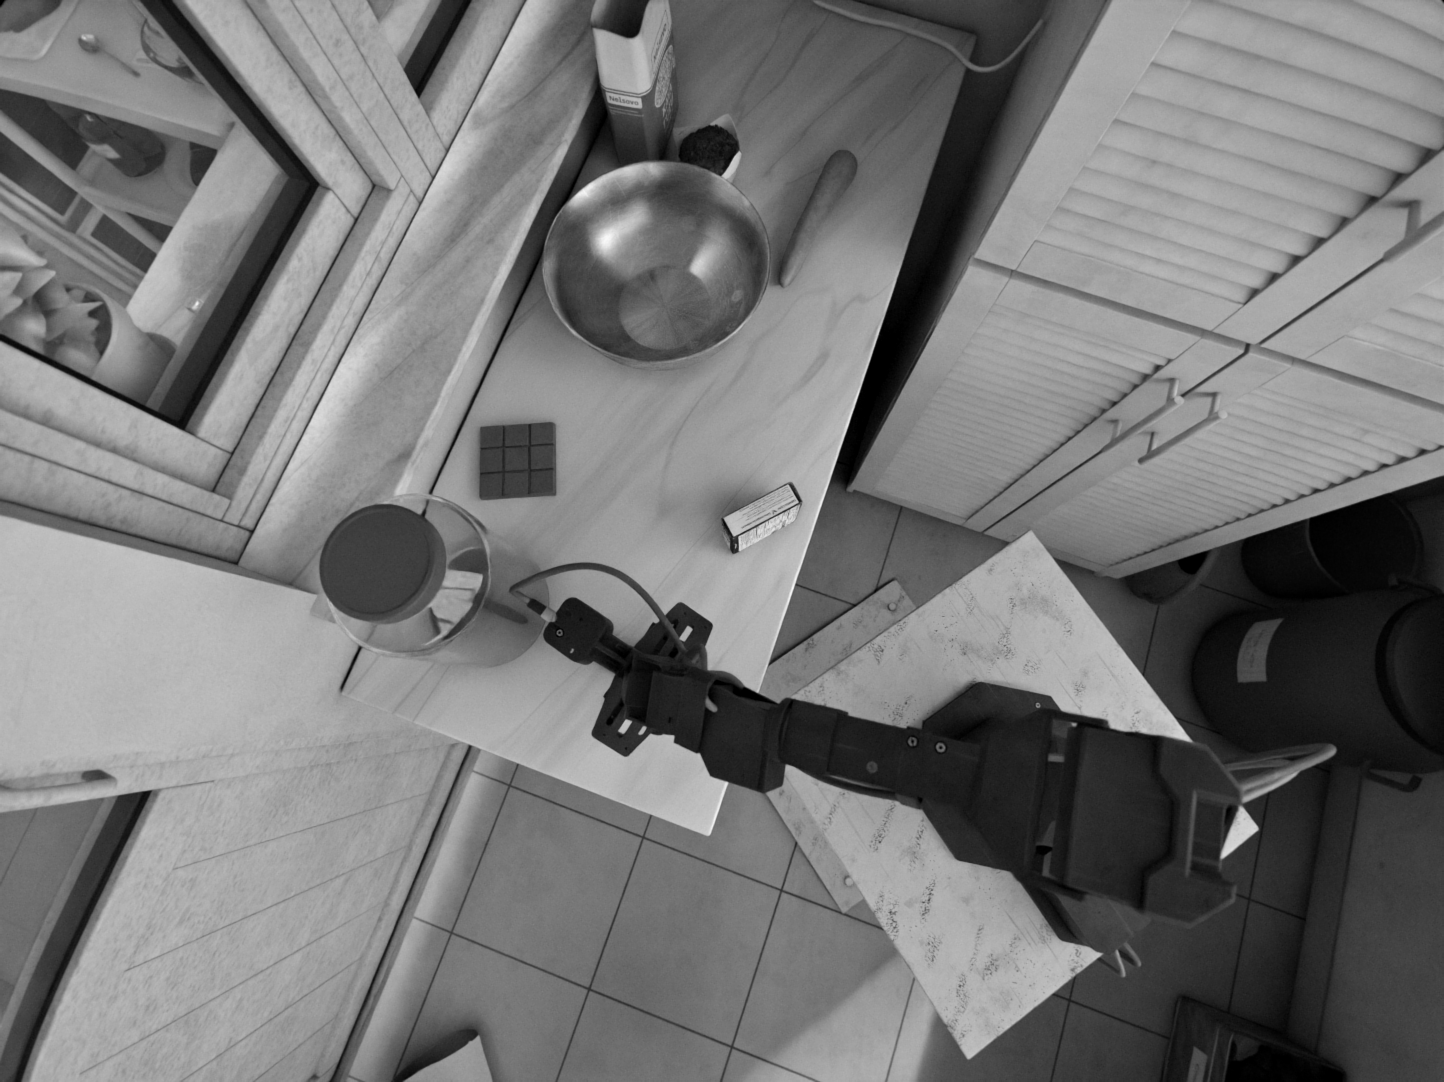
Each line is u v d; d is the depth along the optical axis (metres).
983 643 0.823
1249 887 1.497
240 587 0.569
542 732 0.746
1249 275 0.665
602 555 0.786
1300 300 0.665
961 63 0.924
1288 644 1.310
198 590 0.528
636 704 0.570
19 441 0.458
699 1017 1.455
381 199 0.717
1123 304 0.769
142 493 0.561
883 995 1.461
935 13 0.932
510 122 0.783
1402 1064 1.188
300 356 0.680
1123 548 1.389
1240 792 0.365
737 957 1.479
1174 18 0.477
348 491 0.692
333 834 1.129
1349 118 0.499
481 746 0.744
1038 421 1.052
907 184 0.885
